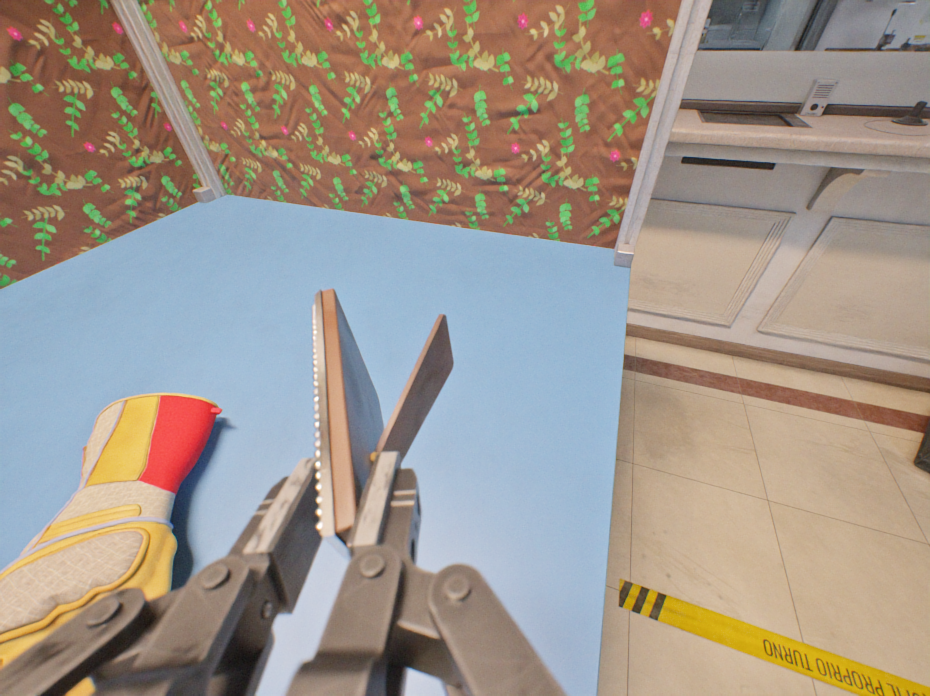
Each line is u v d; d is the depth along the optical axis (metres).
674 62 0.609
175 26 0.900
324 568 0.392
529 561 0.393
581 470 0.468
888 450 1.411
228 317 0.718
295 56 0.849
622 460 1.403
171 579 0.357
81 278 0.837
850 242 1.357
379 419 0.201
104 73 0.893
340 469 0.105
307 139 0.976
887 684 0.931
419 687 0.322
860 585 1.090
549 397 0.556
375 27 0.757
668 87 0.632
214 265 0.868
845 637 1.002
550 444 0.496
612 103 0.705
